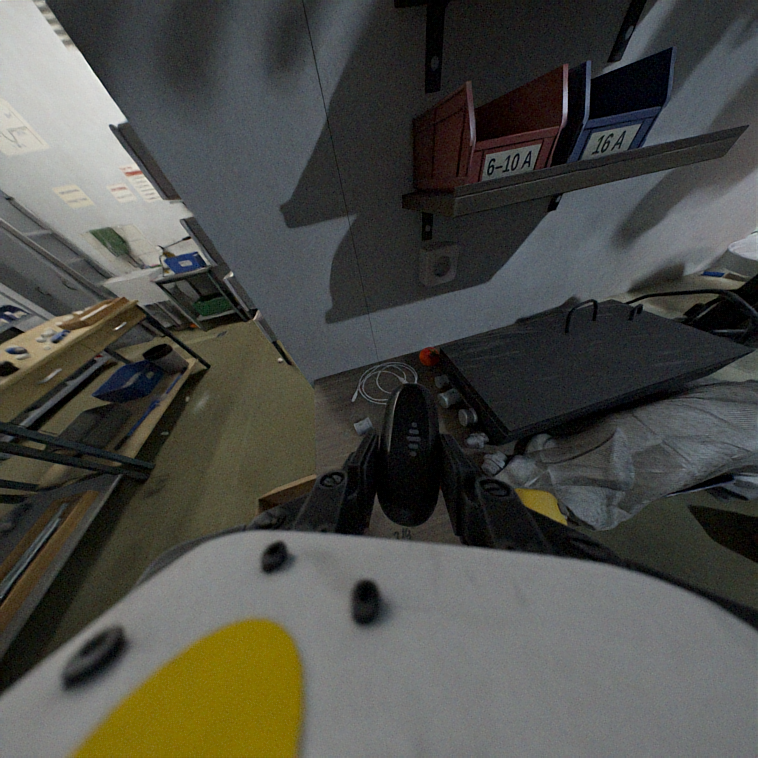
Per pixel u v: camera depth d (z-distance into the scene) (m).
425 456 0.093
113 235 2.344
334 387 0.535
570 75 0.192
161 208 2.336
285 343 0.462
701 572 0.765
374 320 0.481
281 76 0.218
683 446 0.266
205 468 1.373
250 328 2.802
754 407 0.279
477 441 0.354
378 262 0.386
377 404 0.474
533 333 0.461
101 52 0.185
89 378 2.459
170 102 0.212
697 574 0.763
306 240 0.331
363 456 0.082
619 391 0.331
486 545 0.060
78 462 1.098
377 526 0.309
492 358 0.423
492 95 0.268
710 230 0.557
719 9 0.266
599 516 0.270
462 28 0.226
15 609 0.845
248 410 1.700
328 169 0.278
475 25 0.226
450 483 0.080
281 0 0.190
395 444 0.097
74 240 2.339
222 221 0.288
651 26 0.261
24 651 0.875
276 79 0.218
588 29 0.249
